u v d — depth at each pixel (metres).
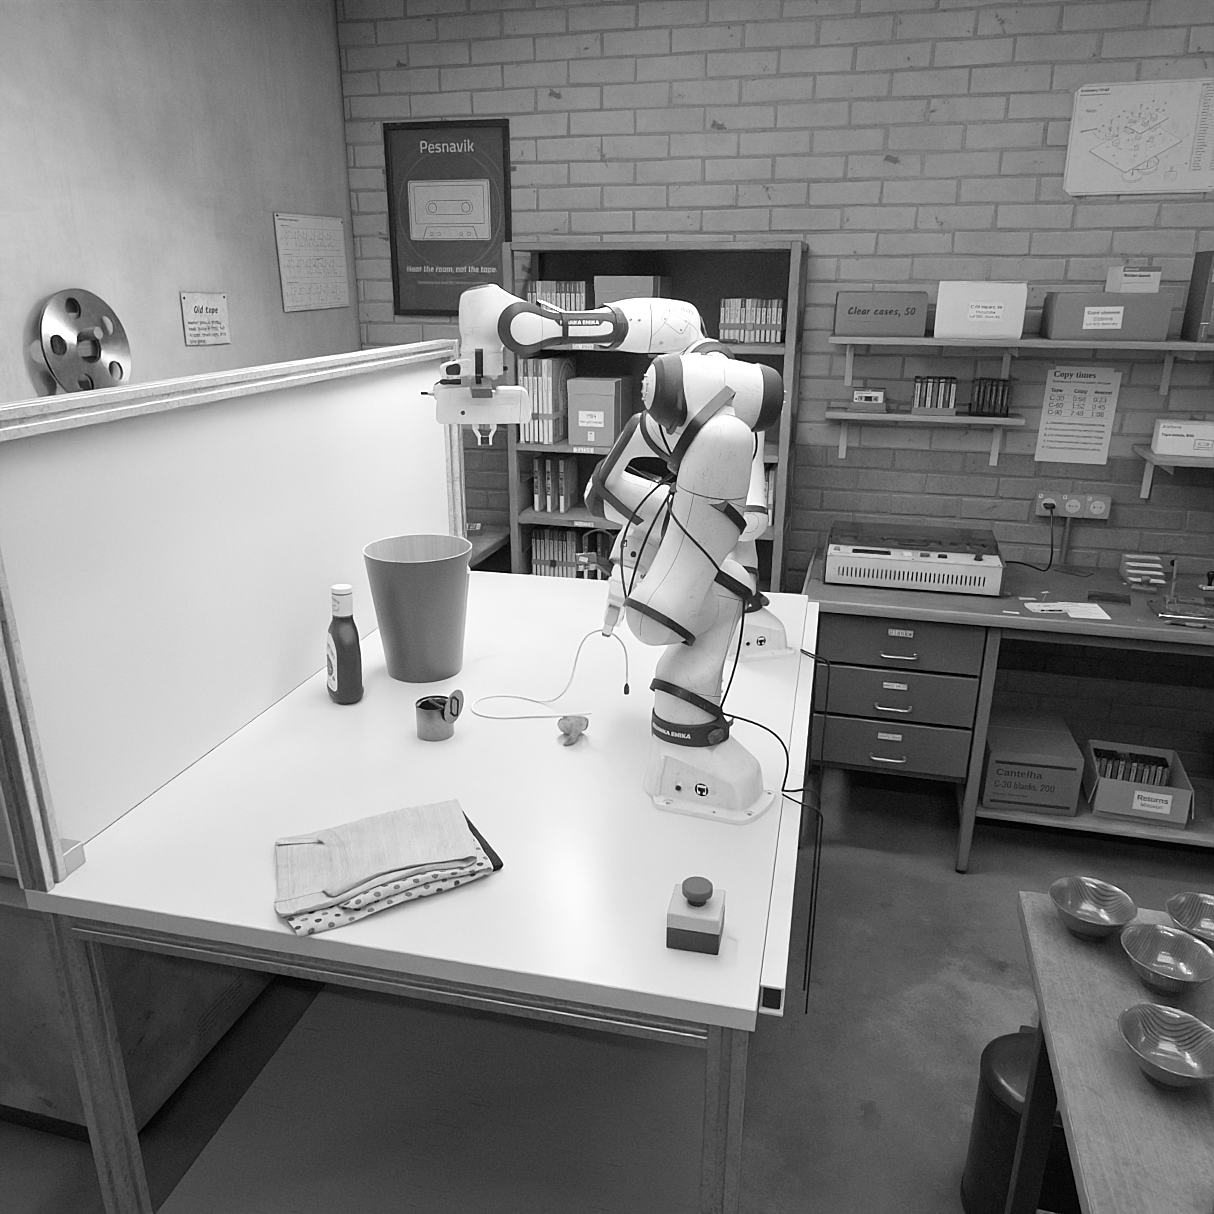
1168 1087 1.174
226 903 1.349
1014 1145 1.753
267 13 2.915
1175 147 2.770
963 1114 2.126
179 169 2.613
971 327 2.821
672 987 1.192
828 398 3.238
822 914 2.795
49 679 1.396
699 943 1.247
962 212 2.966
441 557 2.185
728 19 2.970
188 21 2.597
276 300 3.082
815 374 3.222
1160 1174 1.067
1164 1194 1.043
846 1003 2.451
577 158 3.209
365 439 2.279
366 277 3.526
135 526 1.545
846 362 3.180
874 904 2.840
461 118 3.267
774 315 3.050
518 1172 1.714
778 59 2.971
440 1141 1.775
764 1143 2.053
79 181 2.295
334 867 1.414
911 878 2.964
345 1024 2.052
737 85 3.018
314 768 1.722
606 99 3.130
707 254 3.182
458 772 1.709
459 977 1.245
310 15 3.126
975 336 2.825
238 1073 2.228
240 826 1.539
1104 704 3.309
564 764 1.739
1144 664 3.235
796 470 3.335
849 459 3.277
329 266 3.351
